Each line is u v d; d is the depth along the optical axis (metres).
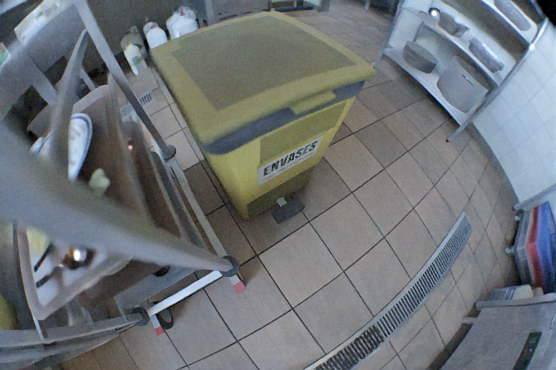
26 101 0.803
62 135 0.104
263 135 0.350
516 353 0.195
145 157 0.424
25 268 0.190
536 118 0.432
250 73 0.304
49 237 0.072
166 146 0.688
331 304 0.749
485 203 0.915
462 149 1.047
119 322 0.415
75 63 0.145
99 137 0.286
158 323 0.583
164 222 0.392
